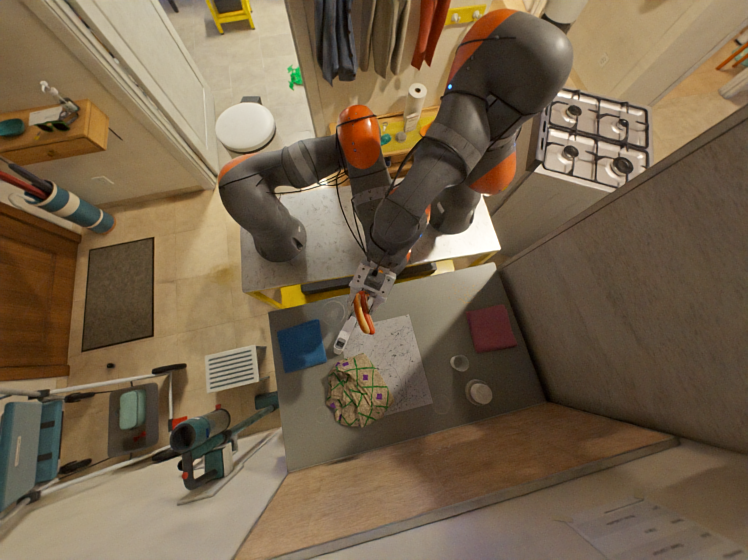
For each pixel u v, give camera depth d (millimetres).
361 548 482
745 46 2520
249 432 1705
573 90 1381
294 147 808
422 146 584
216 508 775
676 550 336
